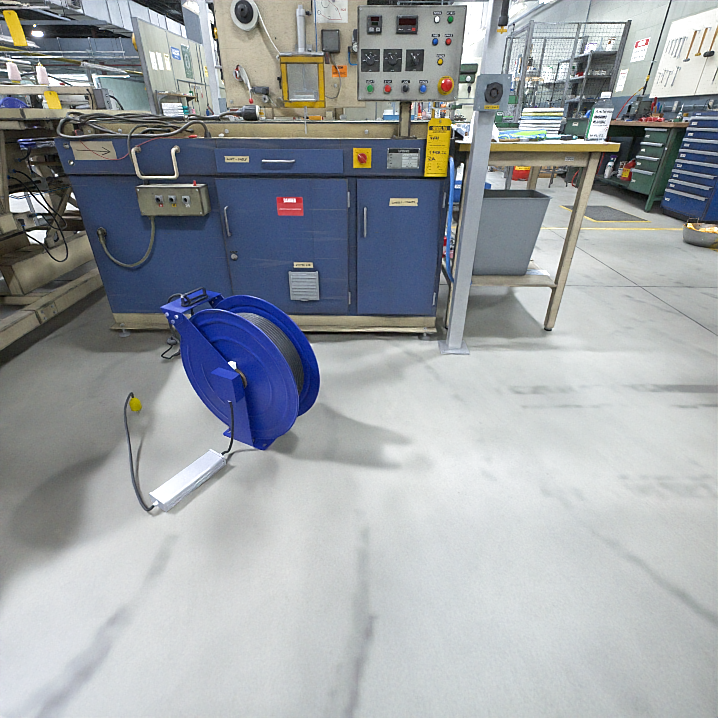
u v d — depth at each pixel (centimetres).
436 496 119.7
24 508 115.7
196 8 784.5
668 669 82.4
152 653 84.6
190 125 163.5
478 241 200.6
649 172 464.2
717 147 387.6
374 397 161.7
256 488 122.1
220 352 126.4
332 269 188.9
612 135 558.6
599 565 101.5
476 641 86.7
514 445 138.3
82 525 111.0
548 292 258.4
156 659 83.7
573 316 227.5
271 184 171.1
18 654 84.4
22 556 103.2
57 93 241.1
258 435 137.2
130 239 186.1
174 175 172.1
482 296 252.4
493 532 109.4
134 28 746.2
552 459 132.7
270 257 186.7
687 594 95.3
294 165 167.2
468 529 110.2
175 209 169.4
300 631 88.3
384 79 148.7
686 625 89.5
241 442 139.3
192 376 138.8
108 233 185.0
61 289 211.3
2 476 125.9
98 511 114.9
